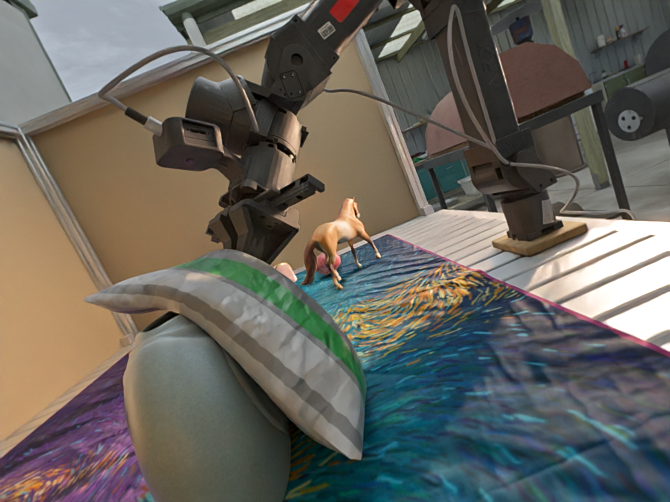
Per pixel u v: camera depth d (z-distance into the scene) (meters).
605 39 6.777
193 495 0.179
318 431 0.202
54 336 0.822
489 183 0.464
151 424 0.184
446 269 0.531
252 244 0.313
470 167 0.482
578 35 6.887
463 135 0.418
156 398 0.189
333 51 0.360
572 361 0.246
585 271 0.358
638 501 0.152
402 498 0.199
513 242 0.488
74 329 0.887
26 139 0.961
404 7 4.567
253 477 0.204
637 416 0.187
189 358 0.209
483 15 0.421
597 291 0.316
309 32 0.352
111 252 1.046
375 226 1.101
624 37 6.714
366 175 1.076
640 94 2.128
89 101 0.963
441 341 0.342
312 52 0.351
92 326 0.950
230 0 2.643
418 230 0.897
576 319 0.289
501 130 0.436
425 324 0.389
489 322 0.339
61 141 0.992
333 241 0.662
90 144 1.000
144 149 1.013
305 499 0.227
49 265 0.895
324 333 0.251
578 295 0.330
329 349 0.242
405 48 6.044
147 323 1.085
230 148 0.354
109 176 1.016
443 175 6.349
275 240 0.330
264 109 0.345
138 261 1.056
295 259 1.095
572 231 0.450
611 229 0.429
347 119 1.048
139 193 1.029
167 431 0.183
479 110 0.435
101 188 1.019
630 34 6.715
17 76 1.486
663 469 0.160
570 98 1.881
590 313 0.290
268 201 0.301
